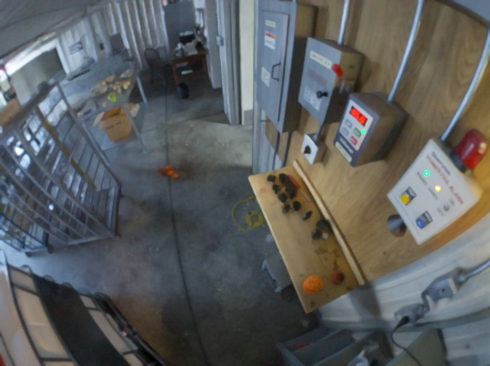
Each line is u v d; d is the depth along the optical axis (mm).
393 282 545
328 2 439
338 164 727
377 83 428
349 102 412
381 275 573
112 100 1823
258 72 976
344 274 707
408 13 229
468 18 94
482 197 202
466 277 223
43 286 609
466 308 218
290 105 841
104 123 2020
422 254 389
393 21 281
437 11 156
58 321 510
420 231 340
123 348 839
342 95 529
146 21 3686
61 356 341
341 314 970
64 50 3087
